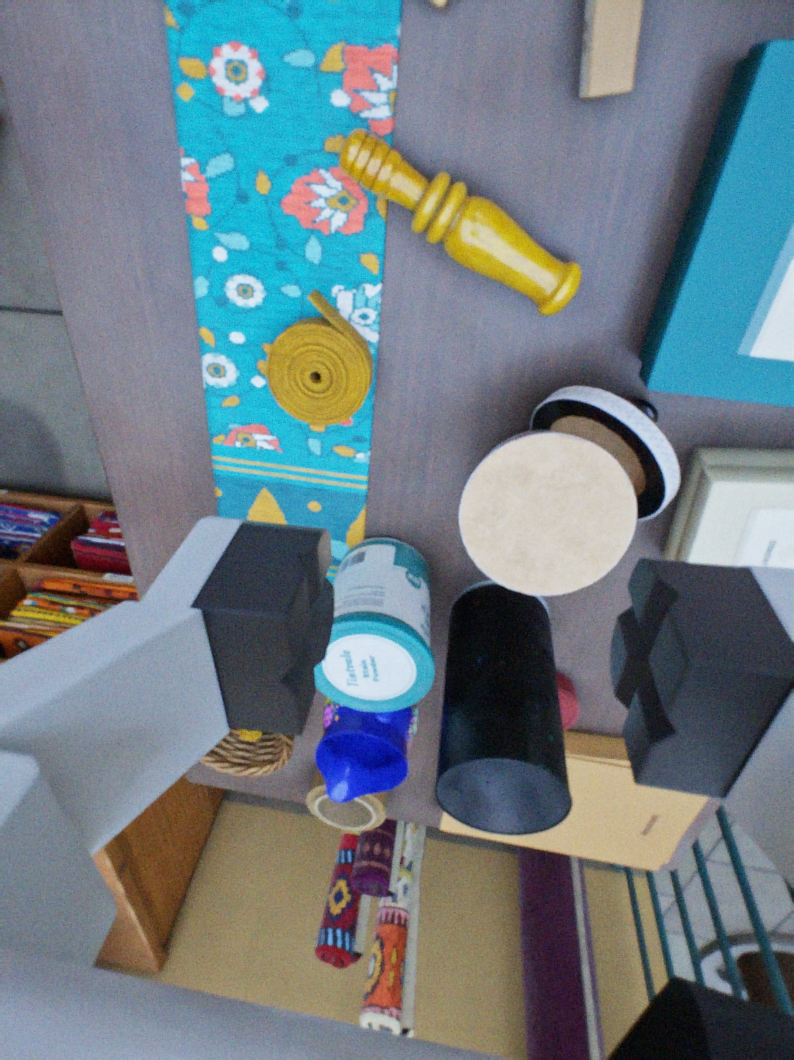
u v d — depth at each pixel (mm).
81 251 462
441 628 623
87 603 1278
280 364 459
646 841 715
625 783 659
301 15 355
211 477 564
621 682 65
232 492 565
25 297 1344
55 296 1330
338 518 562
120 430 552
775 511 415
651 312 415
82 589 1304
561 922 1050
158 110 398
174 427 539
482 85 360
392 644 468
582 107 358
